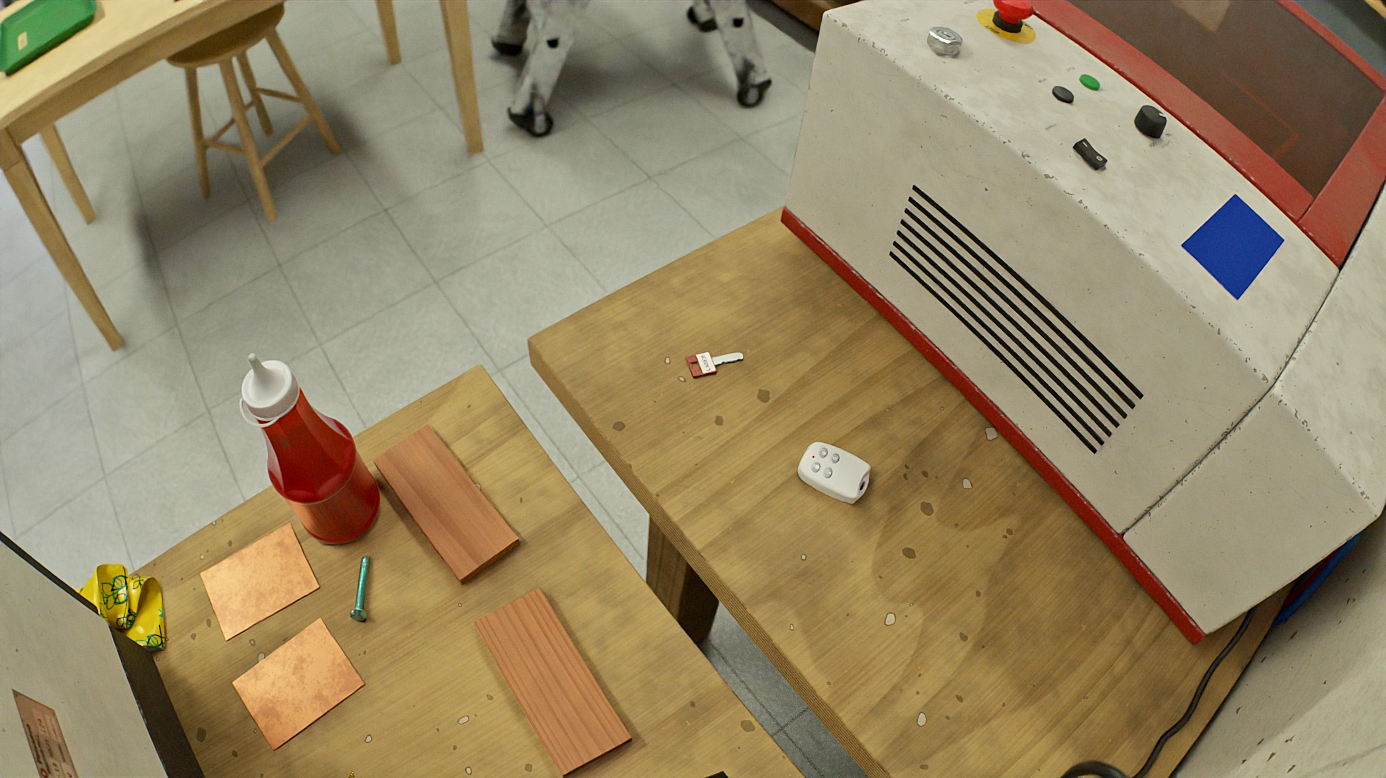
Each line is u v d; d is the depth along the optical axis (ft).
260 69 7.593
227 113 7.164
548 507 2.267
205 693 1.869
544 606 2.072
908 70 1.991
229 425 5.253
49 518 4.687
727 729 1.968
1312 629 1.864
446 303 5.943
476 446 2.353
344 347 5.675
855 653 2.095
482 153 6.869
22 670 1.075
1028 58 2.095
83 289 4.936
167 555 2.069
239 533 2.136
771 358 2.591
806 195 2.635
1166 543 2.007
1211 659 2.100
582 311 2.643
